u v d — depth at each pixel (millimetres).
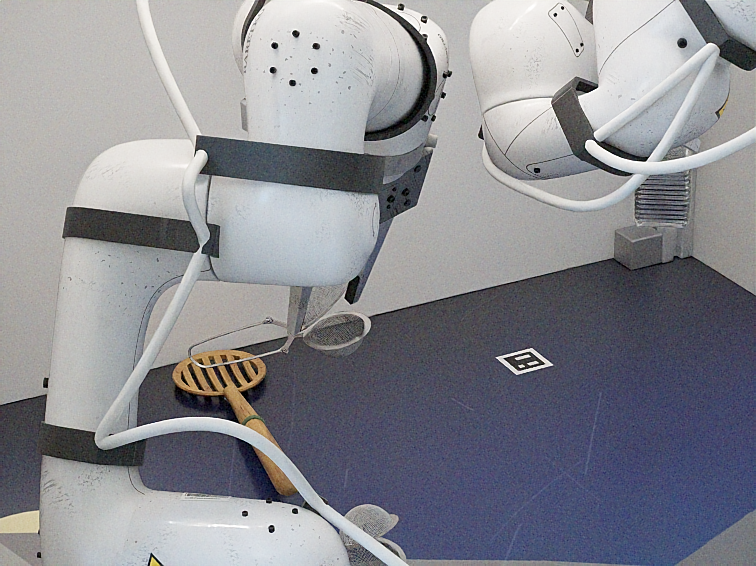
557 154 1149
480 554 1466
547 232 1931
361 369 1763
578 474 1574
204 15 1657
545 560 1455
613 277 1939
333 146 965
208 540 963
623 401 1691
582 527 1498
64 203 1665
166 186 982
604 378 1733
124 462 995
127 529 973
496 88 1172
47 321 1704
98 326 986
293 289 1350
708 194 1929
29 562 1472
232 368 1760
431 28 1197
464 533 1494
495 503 1535
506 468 1587
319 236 967
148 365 965
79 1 1598
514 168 1179
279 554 955
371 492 1556
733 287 1909
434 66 1108
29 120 1619
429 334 1828
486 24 1176
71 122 1638
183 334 1776
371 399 1707
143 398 1720
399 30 1082
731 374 1733
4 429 1673
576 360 1768
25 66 1598
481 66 1178
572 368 1753
